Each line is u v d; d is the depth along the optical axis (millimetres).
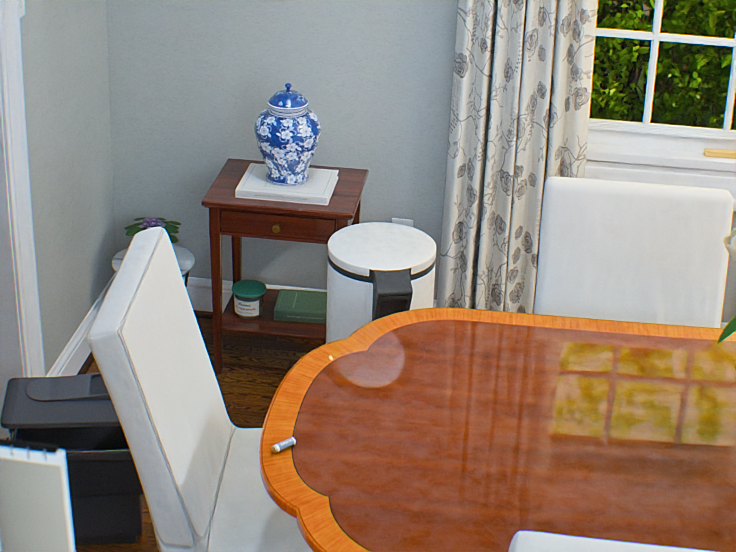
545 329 2901
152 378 2477
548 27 3823
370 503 2284
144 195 4326
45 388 3249
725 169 4041
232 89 4155
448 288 4152
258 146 3918
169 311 2673
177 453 2522
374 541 2184
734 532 2229
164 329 2613
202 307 4437
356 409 2569
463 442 2475
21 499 828
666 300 3124
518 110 3990
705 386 2691
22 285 3505
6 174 3370
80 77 3908
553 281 3148
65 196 3854
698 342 2866
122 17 4108
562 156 3996
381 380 2675
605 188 3120
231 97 4166
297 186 3934
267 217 3881
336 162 4206
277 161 3886
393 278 3496
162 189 4310
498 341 2844
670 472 2399
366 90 4107
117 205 4351
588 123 3955
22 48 3413
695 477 2385
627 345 2845
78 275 4026
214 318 4031
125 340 2386
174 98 4189
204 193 4298
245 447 2894
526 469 2399
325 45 4069
